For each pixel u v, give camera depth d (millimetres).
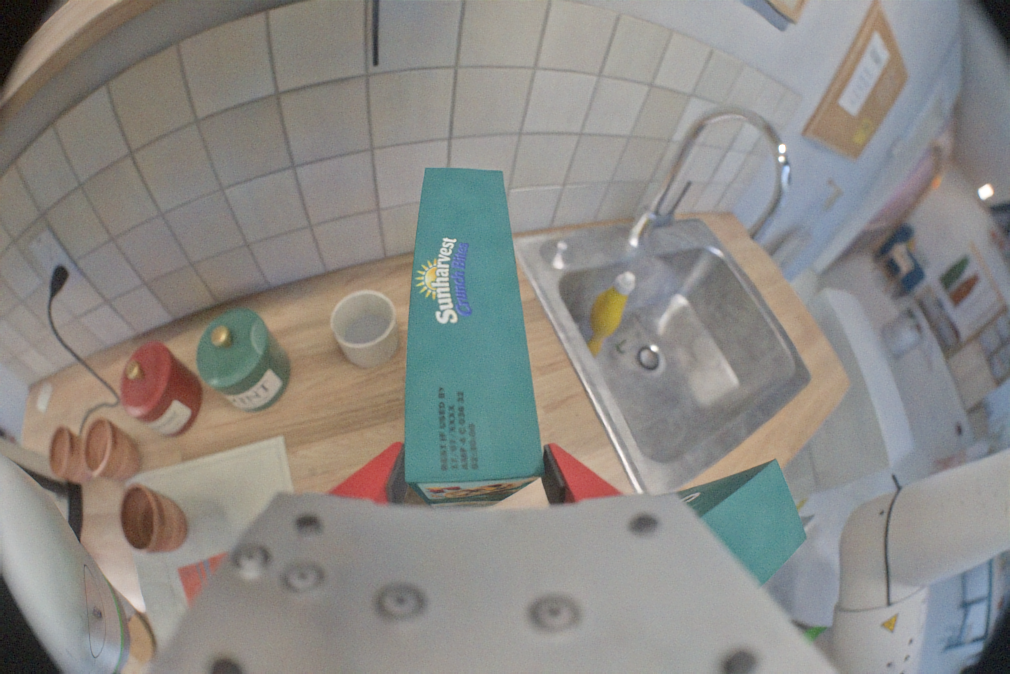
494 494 187
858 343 945
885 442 725
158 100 175
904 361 2301
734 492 139
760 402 531
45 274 168
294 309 475
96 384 306
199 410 357
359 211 454
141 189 233
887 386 867
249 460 348
